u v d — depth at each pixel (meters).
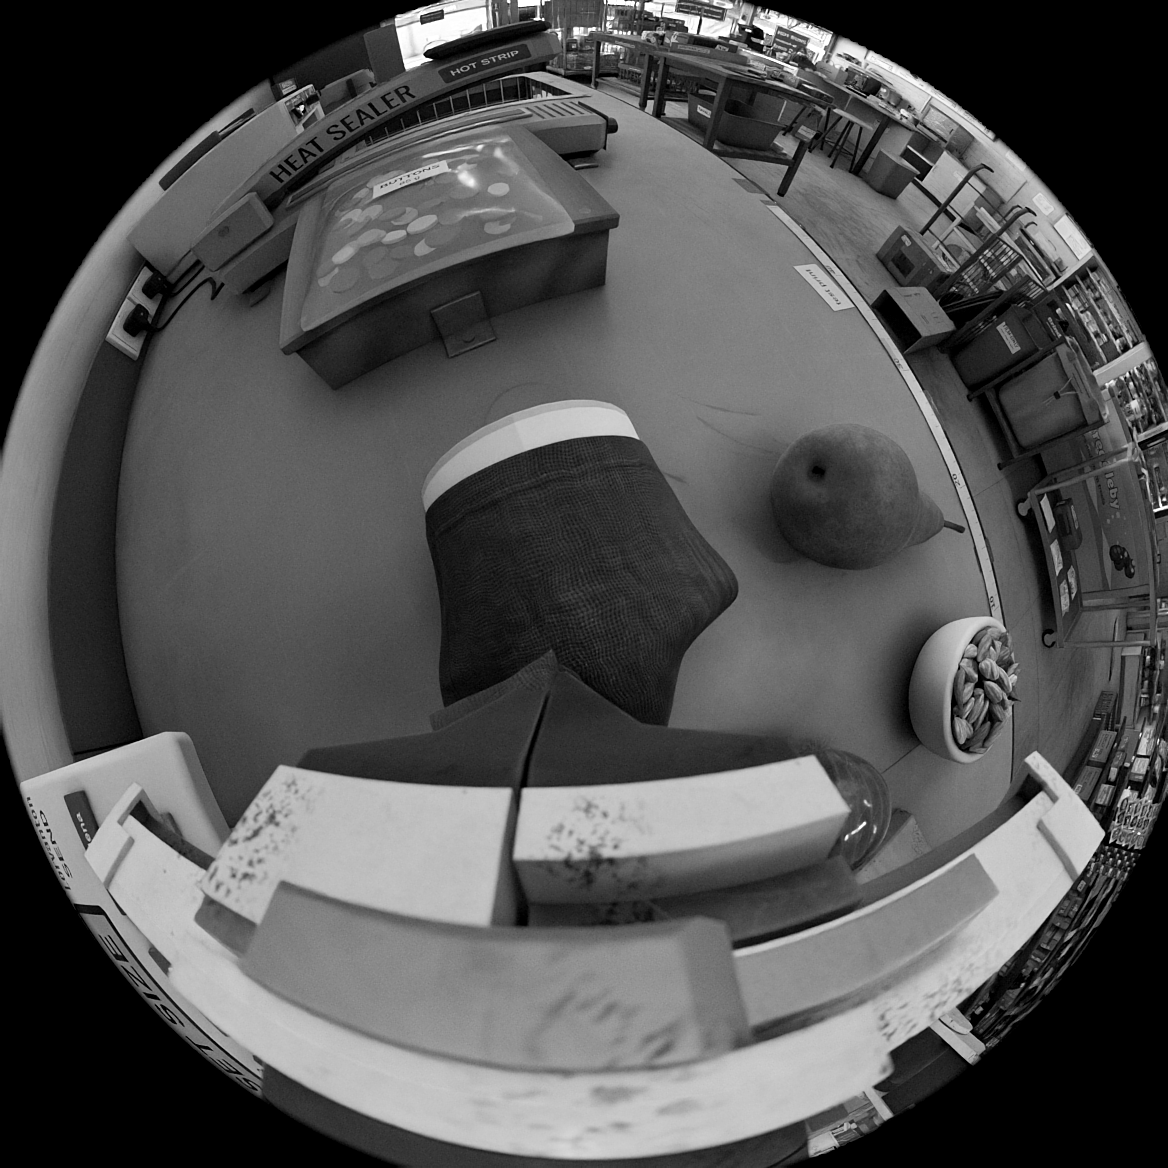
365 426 0.211
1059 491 1.005
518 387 0.215
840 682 0.208
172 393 0.210
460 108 0.336
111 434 0.177
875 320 0.229
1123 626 1.192
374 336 0.186
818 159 1.332
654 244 0.227
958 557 0.217
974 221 1.194
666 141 0.245
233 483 0.206
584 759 0.056
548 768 0.054
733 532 0.212
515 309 0.219
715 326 0.222
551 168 0.160
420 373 0.214
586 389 0.216
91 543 0.157
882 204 1.312
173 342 0.215
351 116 0.092
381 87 0.074
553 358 0.217
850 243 1.227
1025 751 1.075
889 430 0.222
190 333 0.216
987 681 0.151
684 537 0.142
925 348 1.183
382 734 0.200
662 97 0.793
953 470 0.221
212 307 0.218
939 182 1.089
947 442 0.223
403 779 0.051
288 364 0.214
